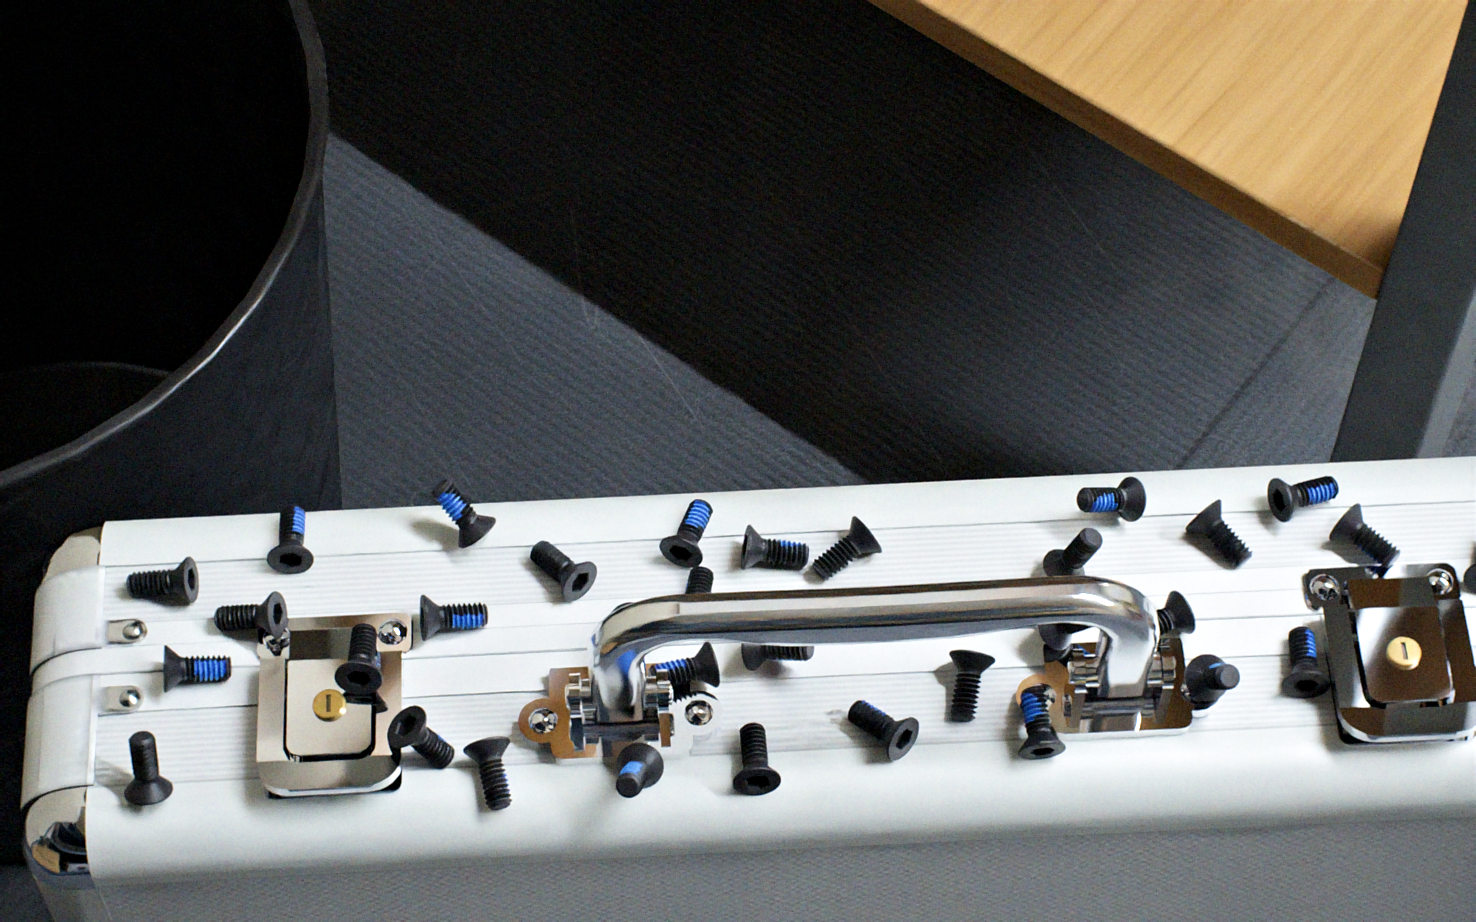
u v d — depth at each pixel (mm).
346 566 816
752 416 1273
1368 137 1094
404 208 1323
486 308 1299
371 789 775
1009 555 818
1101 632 768
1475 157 991
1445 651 802
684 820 785
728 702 797
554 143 1340
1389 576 812
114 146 1170
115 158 1175
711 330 1293
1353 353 1288
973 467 1262
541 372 1284
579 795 784
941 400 1277
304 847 783
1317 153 1091
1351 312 1298
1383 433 1131
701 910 827
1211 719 795
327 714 781
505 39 1367
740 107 1349
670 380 1282
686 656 802
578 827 784
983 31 1117
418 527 821
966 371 1284
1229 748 790
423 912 818
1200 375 1283
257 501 1038
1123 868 819
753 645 793
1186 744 790
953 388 1280
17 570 965
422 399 1277
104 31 1118
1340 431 1148
